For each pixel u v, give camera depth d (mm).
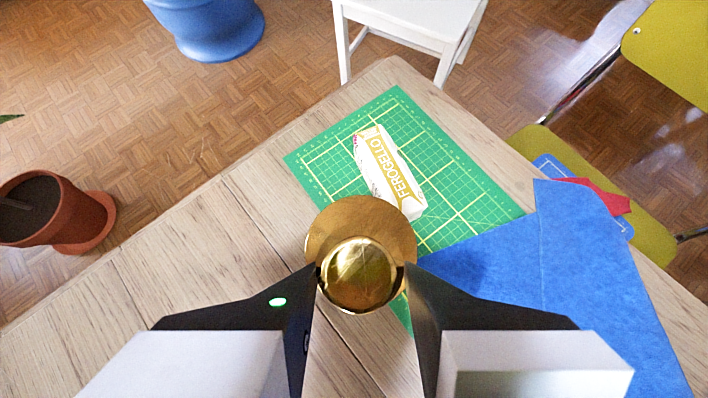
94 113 1299
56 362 271
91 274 298
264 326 76
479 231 295
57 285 1040
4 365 272
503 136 1176
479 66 1303
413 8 824
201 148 1213
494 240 289
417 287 100
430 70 1307
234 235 306
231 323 77
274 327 76
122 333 277
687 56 439
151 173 1182
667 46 451
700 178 1082
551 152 652
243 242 303
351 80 401
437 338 75
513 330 73
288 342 77
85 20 1510
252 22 1355
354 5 846
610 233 279
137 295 289
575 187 306
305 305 101
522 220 294
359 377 257
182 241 306
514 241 287
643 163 1111
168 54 1404
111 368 62
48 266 1065
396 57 381
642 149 1132
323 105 359
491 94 1249
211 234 308
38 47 1455
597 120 1184
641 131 1159
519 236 289
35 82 1376
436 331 76
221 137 1228
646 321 248
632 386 241
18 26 1514
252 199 320
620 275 264
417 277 110
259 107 1274
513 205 303
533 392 62
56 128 1279
